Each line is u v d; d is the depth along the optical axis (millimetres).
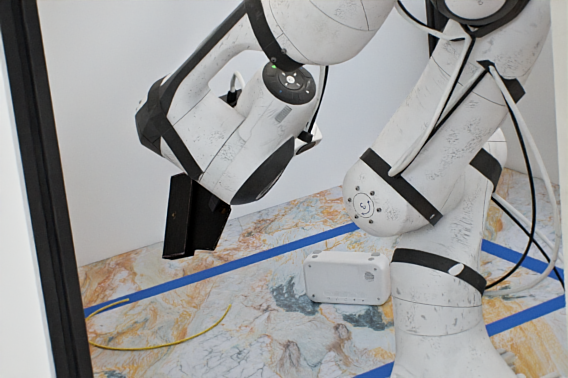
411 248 2024
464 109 1874
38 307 1600
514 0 1735
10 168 1567
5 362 1726
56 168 1575
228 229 2950
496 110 1881
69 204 2810
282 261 2778
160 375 2402
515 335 2408
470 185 1982
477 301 2027
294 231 2907
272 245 2853
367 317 2523
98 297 2709
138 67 2825
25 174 1559
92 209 2837
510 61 1833
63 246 1598
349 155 3112
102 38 2776
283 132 1951
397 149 1906
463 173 1964
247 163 1929
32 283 1597
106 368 2443
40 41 1537
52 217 1593
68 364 1631
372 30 1815
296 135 2006
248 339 2491
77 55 2757
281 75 1954
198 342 2499
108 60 2791
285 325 2526
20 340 1668
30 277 1597
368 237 2843
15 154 1549
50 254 1592
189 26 2862
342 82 3066
